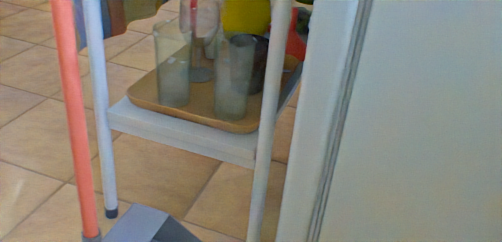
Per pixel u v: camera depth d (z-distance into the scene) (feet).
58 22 1.718
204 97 2.614
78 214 2.844
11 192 2.960
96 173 3.187
